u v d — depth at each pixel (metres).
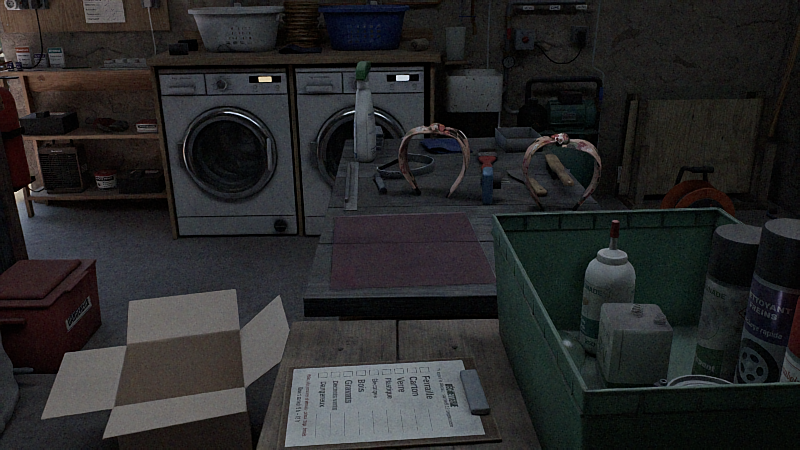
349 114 3.208
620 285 0.821
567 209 1.481
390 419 0.748
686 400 0.515
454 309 1.104
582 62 3.808
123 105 3.866
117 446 1.957
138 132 3.701
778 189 3.836
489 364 0.858
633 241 0.898
